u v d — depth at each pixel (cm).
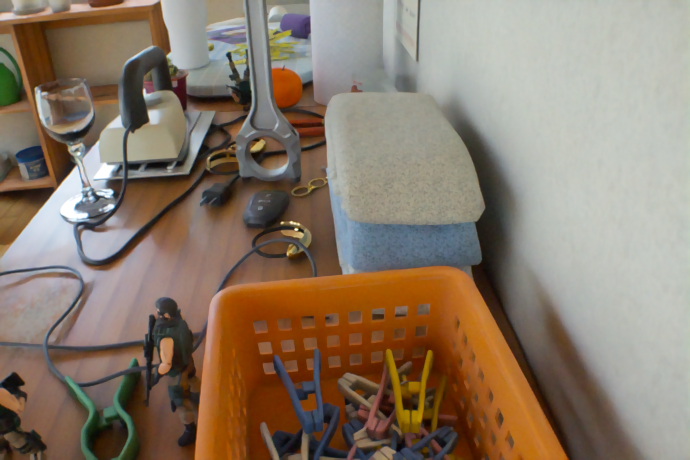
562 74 32.4
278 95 88.8
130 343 42.7
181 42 102.8
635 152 25.1
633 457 26.0
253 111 62.7
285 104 90.4
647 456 24.8
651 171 23.8
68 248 55.7
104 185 68.6
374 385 35.5
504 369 28.7
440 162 42.8
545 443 24.4
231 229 58.3
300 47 119.8
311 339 43.5
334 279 35.8
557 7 32.0
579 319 32.3
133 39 220.4
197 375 40.2
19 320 45.3
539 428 25.2
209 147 77.0
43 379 39.5
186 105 93.8
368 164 42.4
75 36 217.1
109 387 39.0
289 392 33.4
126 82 63.5
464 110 55.8
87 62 223.7
